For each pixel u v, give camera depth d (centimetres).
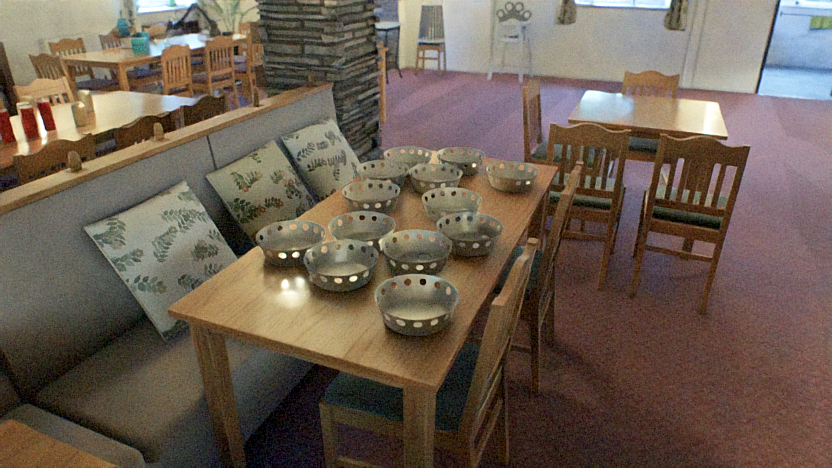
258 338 130.6
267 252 166.2
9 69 578.0
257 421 190.2
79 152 243.7
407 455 132.0
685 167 247.2
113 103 339.2
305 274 155.1
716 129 289.9
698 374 229.1
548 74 812.3
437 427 146.4
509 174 223.1
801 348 244.0
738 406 212.3
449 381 157.6
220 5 903.3
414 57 864.3
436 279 141.7
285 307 140.4
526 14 788.0
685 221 262.7
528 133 341.8
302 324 134.0
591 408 212.0
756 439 197.4
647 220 266.8
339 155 270.9
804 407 211.4
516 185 206.7
